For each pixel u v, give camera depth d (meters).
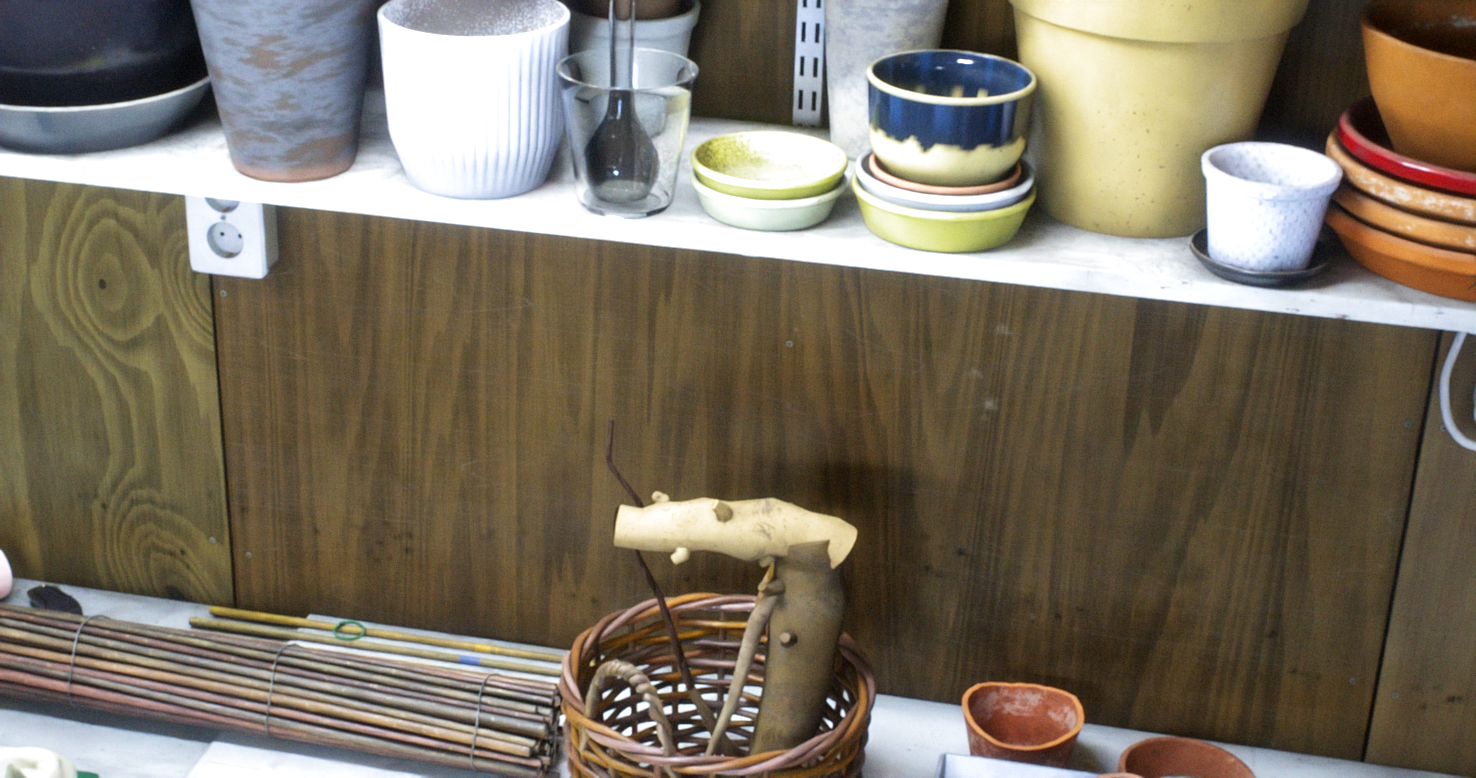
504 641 2.348
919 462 2.159
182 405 2.309
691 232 1.779
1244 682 2.185
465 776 2.122
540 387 2.212
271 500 2.335
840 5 1.872
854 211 1.824
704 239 1.779
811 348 2.132
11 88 1.855
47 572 2.436
